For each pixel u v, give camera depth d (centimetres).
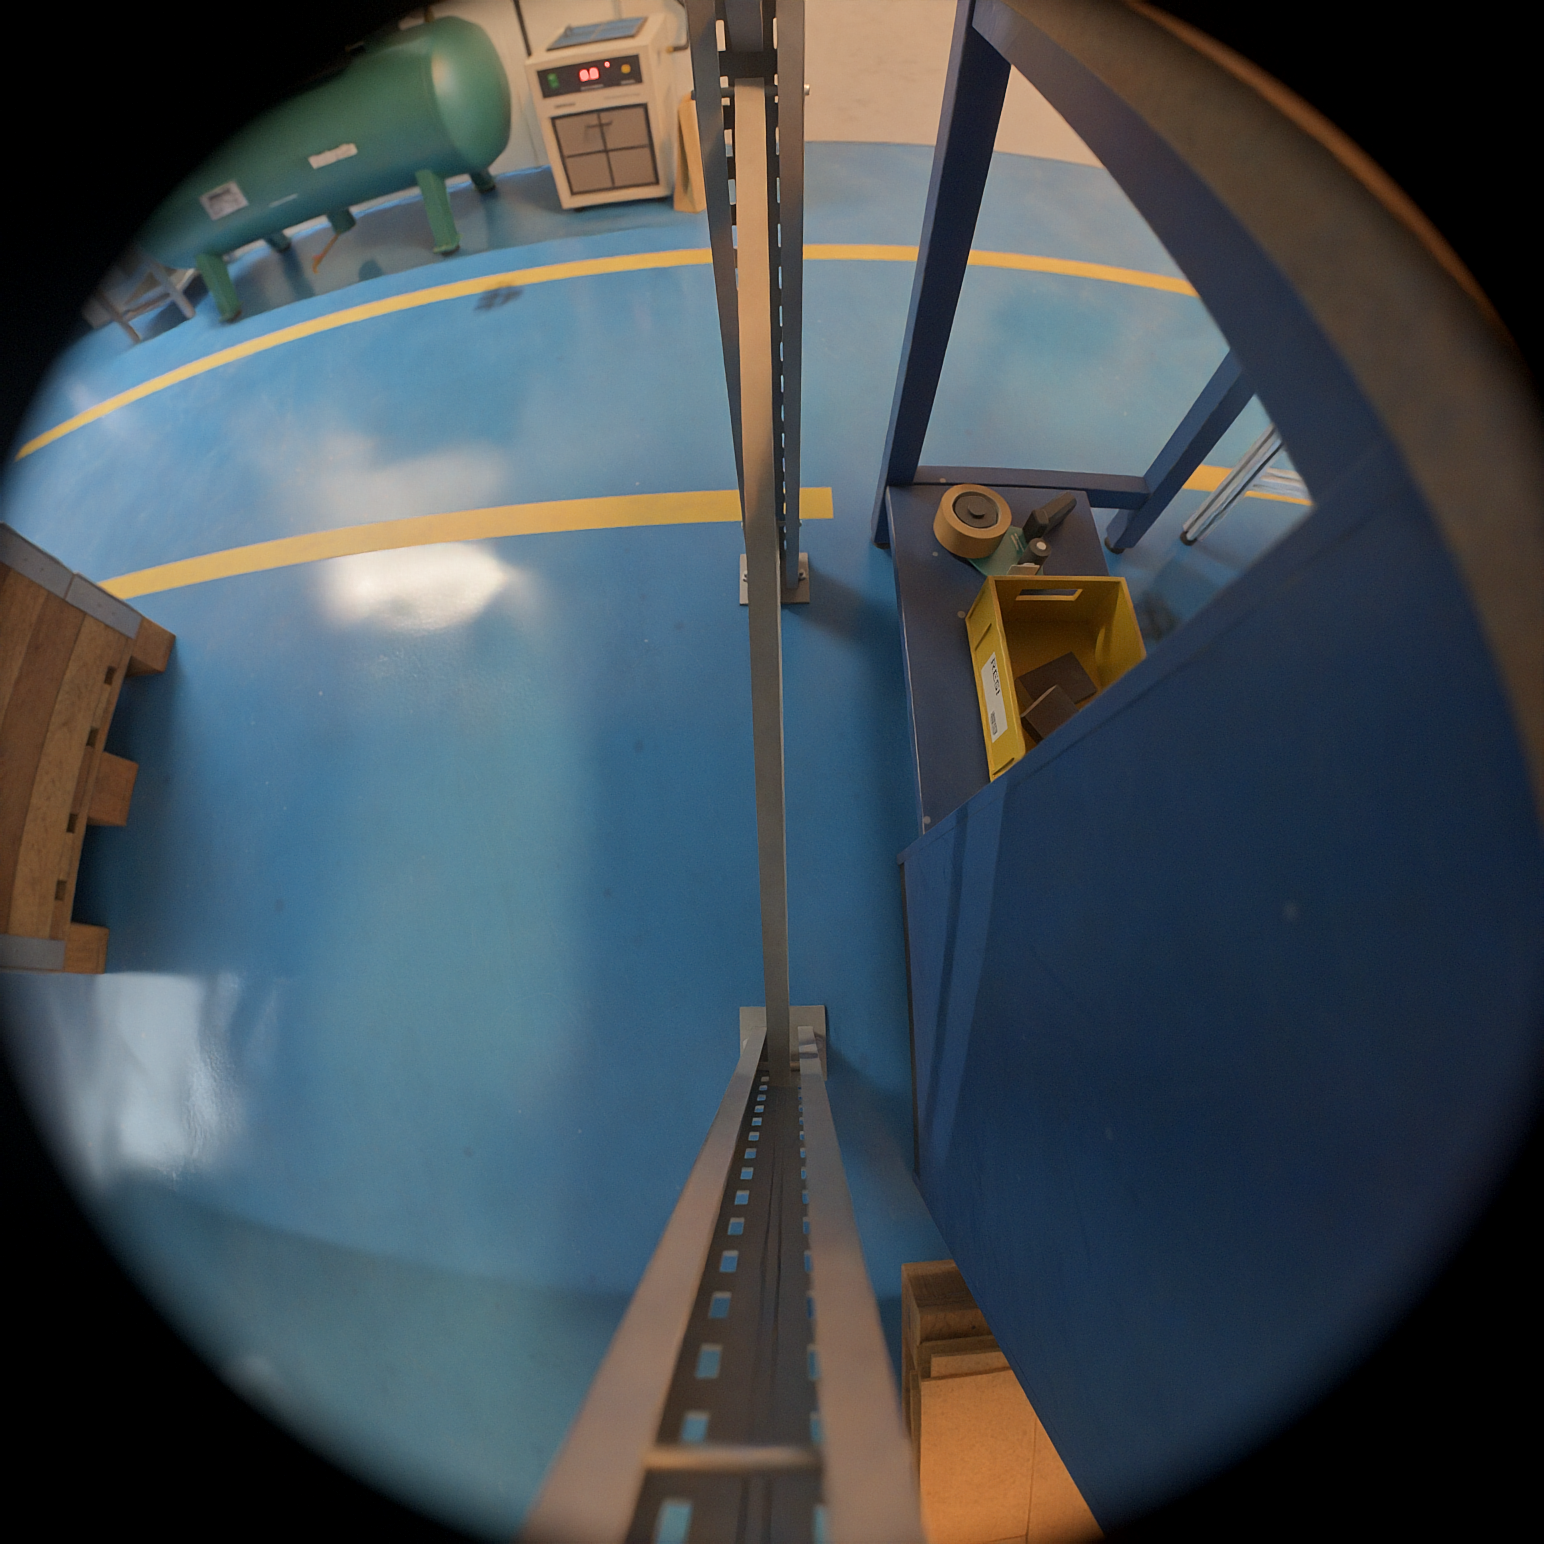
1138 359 129.0
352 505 117.8
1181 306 137.8
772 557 46.5
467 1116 81.5
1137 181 20.5
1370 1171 12.1
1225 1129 19.0
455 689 103.0
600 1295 73.4
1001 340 129.8
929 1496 48.4
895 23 126.0
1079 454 118.1
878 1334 15.9
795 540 93.7
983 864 50.5
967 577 87.6
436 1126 80.9
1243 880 19.4
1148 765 25.9
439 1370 68.0
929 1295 65.5
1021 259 142.1
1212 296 18.1
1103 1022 29.5
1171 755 24.1
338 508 117.8
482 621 107.2
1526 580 7.6
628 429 121.2
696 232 146.8
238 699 103.7
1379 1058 12.7
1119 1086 27.3
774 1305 25.6
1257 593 18.2
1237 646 19.5
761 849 54.3
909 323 67.4
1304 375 14.8
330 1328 68.9
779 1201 38.8
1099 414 122.1
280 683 104.5
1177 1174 21.5
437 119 110.1
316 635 107.6
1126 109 19.4
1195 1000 21.9
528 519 114.2
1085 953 31.9
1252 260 15.5
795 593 106.9
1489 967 9.6
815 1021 85.3
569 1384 68.5
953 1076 59.2
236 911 90.8
